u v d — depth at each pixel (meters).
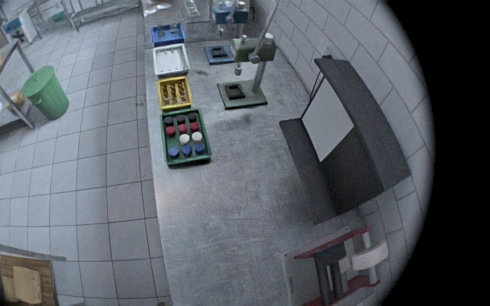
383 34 0.382
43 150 1.857
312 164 0.718
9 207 1.562
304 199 0.679
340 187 0.593
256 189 0.707
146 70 0.994
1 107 1.906
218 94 0.904
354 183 0.518
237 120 0.839
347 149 0.541
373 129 0.410
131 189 1.660
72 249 1.420
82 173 1.732
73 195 1.638
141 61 2.372
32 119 2.067
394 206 0.453
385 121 0.422
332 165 0.631
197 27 1.172
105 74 2.307
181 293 0.557
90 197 1.630
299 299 0.509
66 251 1.408
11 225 1.475
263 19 1.169
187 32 1.146
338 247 0.449
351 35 0.530
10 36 2.628
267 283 0.557
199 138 0.763
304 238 0.616
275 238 0.625
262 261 0.594
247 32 1.143
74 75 2.356
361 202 0.491
